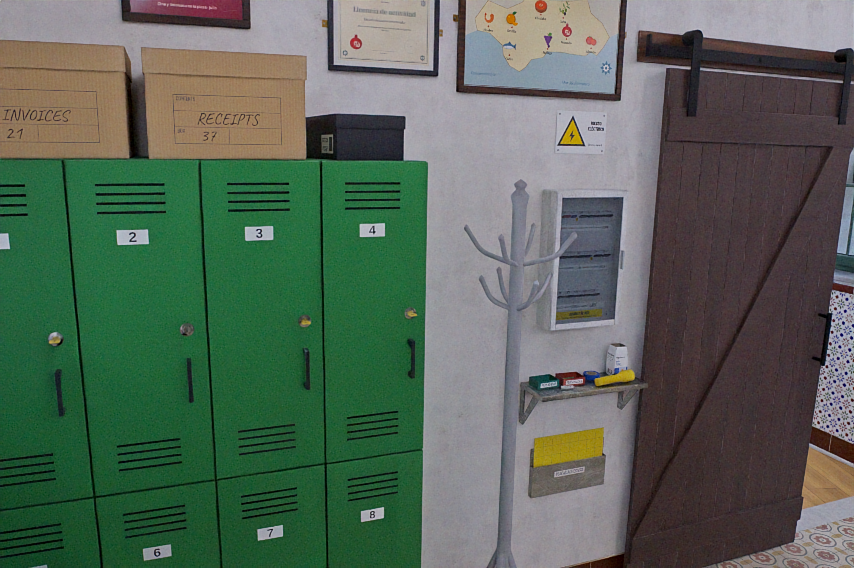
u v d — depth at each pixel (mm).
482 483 2553
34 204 1518
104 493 1700
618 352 2574
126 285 1624
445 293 2339
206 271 1686
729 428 2873
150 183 1598
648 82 2470
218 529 1852
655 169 2557
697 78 2432
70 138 1538
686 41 2423
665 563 2896
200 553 1824
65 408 1627
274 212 1718
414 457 2008
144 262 1629
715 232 2630
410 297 1901
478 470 2534
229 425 1784
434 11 2120
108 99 1550
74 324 1598
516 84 2272
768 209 2709
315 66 2032
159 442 1725
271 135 1695
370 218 1814
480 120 2260
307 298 1794
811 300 2904
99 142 1561
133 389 1677
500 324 2444
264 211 1709
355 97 2094
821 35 2731
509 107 2289
